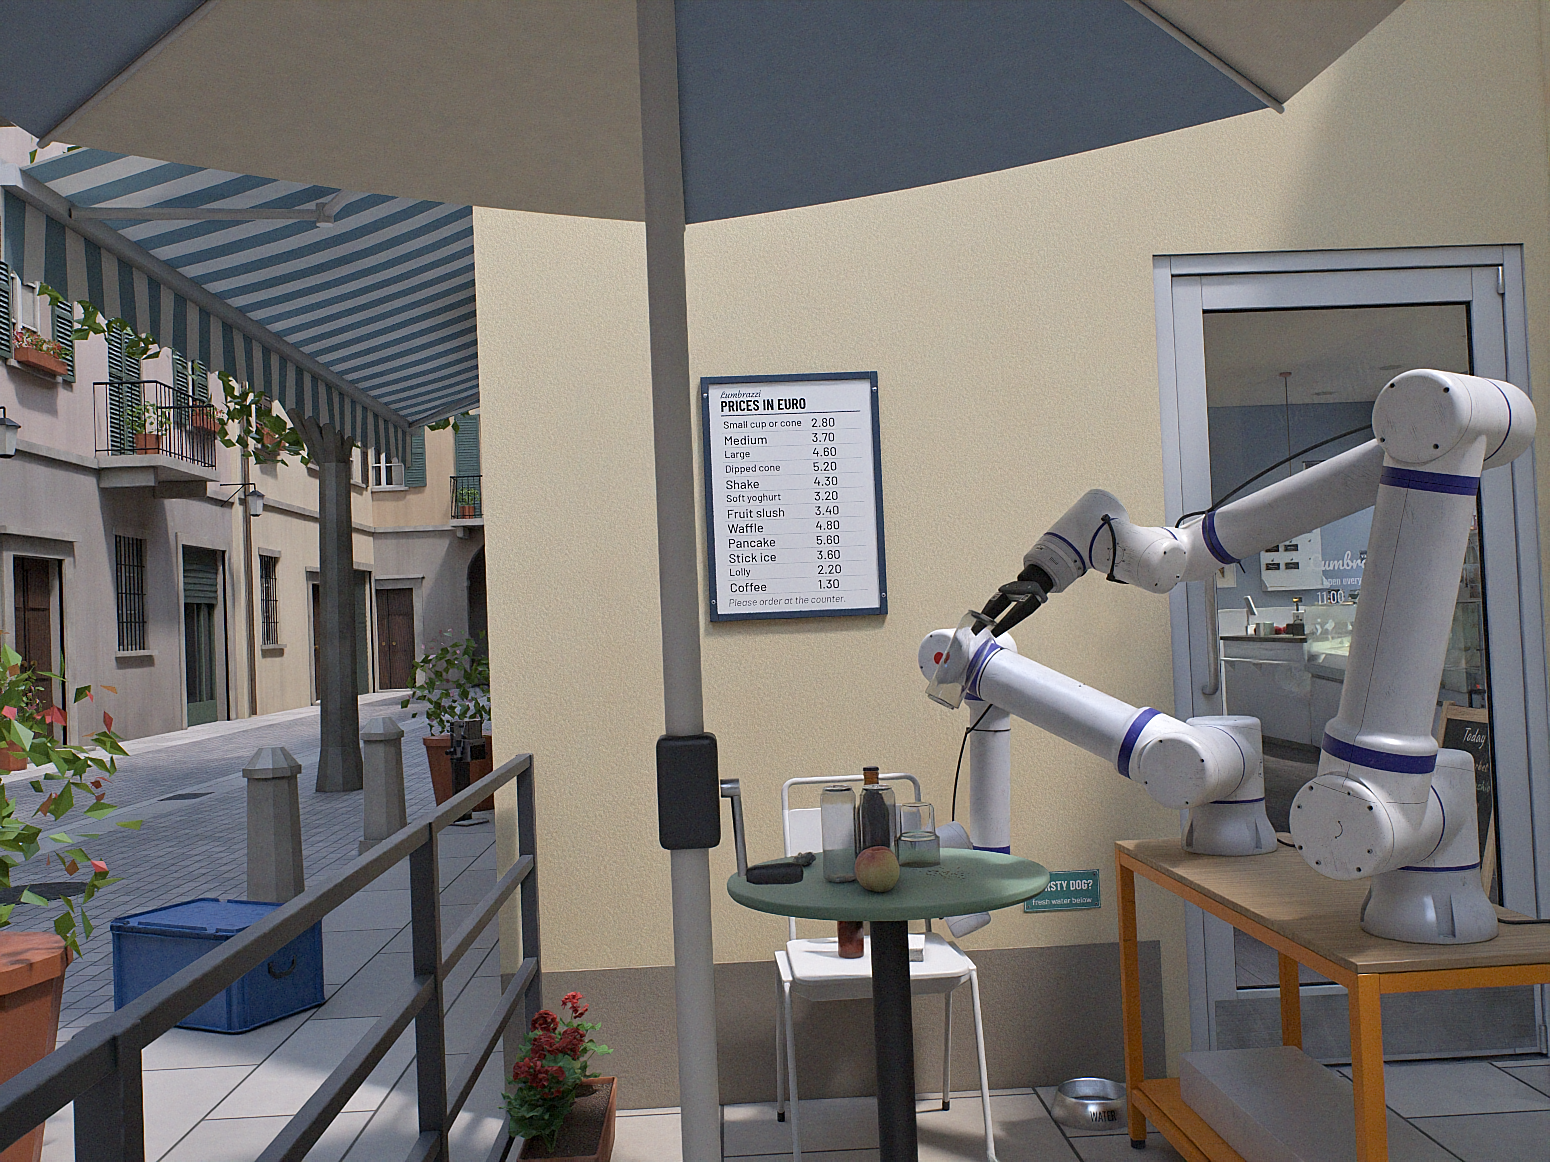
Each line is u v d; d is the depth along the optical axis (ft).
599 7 7.656
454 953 7.976
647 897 11.557
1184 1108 9.640
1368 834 6.548
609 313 11.683
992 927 11.658
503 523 11.600
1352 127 11.969
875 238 11.786
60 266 13.777
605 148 8.784
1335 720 6.828
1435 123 11.998
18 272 12.989
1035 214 11.844
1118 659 11.762
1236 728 9.613
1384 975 6.618
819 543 11.670
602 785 11.569
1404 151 11.981
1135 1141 10.204
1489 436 6.426
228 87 7.572
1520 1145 9.975
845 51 7.890
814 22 7.714
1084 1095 11.243
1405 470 6.459
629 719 11.593
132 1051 3.668
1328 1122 8.401
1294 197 11.933
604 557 11.624
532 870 11.268
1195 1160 8.915
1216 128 11.924
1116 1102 10.680
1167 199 11.891
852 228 11.781
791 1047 9.647
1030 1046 11.621
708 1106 5.556
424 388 25.908
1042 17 7.484
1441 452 6.303
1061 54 7.718
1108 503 8.126
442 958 7.780
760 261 11.744
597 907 11.539
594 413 11.655
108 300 14.790
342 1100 5.628
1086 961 11.659
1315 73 7.422
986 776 10.856
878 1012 8.364
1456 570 6.483
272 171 8.234
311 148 8.127
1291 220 11.926
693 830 5.535
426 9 7.363
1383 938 7.066
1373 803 6.536
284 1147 4.971
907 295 11.783
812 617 11.641
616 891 11.549
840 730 11.657
